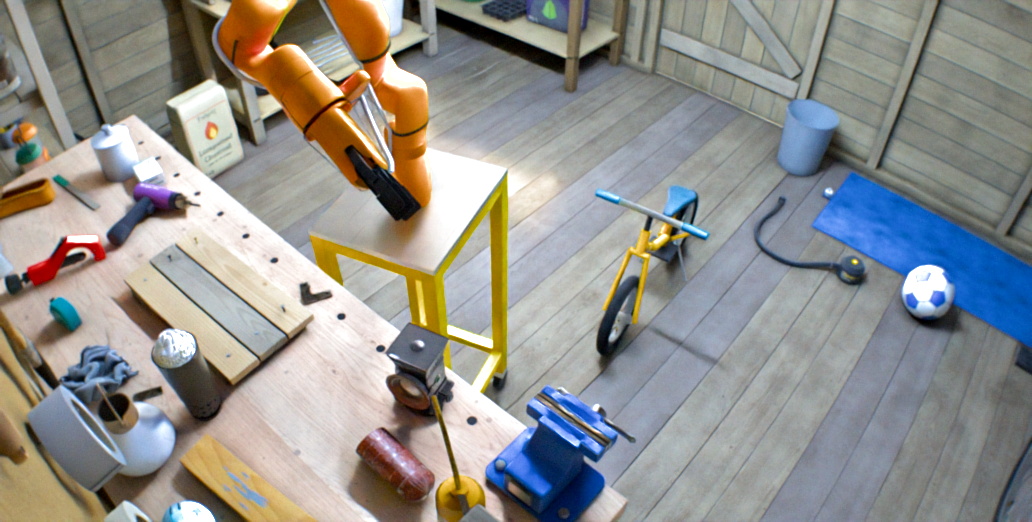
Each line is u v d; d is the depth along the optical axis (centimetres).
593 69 388.0
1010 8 235.7
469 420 119.6
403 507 107.4
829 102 322.5
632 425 221.9
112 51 298.7
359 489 109.4
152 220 156.5
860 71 301.8
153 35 312.2
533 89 370.5
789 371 237.3
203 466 107.4
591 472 111.0
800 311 257.9
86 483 62.9
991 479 201.5
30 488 45.1
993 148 273.0
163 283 136.5
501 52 401.1
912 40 275.2
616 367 238.9
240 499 103.5
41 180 160.3
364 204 159.9
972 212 296.4
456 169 169.7
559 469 104.5
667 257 248.2
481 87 371.4
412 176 151.9
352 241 150.9
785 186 314.1
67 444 61.2
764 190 311.4
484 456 114.5
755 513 198.3
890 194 310.4
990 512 192.6
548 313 256.4
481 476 111.8
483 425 119.0
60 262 139.7
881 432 217.7
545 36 370.5
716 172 320.2
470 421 119.5
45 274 138.9
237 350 124.6
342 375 125.9
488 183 165.9
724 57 348.3
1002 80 254.3
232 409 119.6
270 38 88.4
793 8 308.1
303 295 139.5
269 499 103.9
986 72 257.9
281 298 134.3
